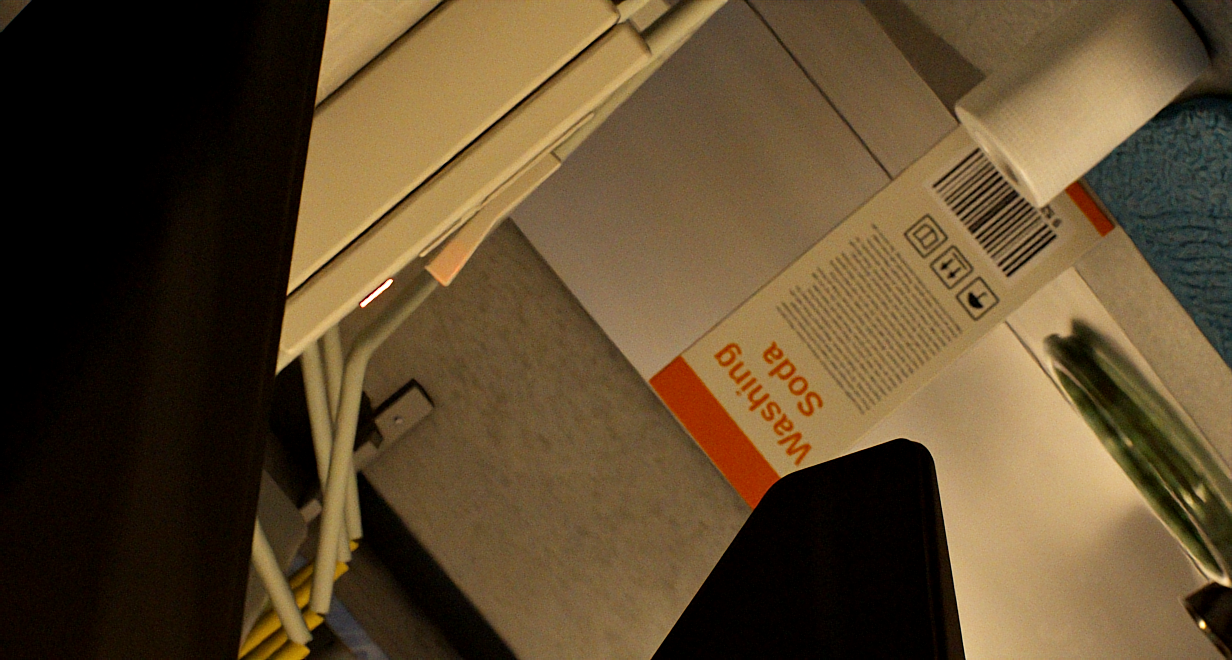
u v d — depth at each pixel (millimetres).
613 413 2075
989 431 2070
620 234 2048
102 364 93
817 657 169
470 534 2080
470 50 433
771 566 175
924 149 1692
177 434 96
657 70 2037
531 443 2075
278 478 1933
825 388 1213
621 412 2075
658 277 2052
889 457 175
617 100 1071
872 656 167
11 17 160
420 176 435
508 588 2085
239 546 98
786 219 2050
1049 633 2086
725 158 2045
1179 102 876
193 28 113
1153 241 1109
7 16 159
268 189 108
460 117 434
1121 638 2088
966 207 1212
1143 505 2079
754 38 2037
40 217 113
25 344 108
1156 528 2081
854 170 2048
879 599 169
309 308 436
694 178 2046
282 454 2016
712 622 176
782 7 1834
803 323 1216
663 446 2078
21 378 92
